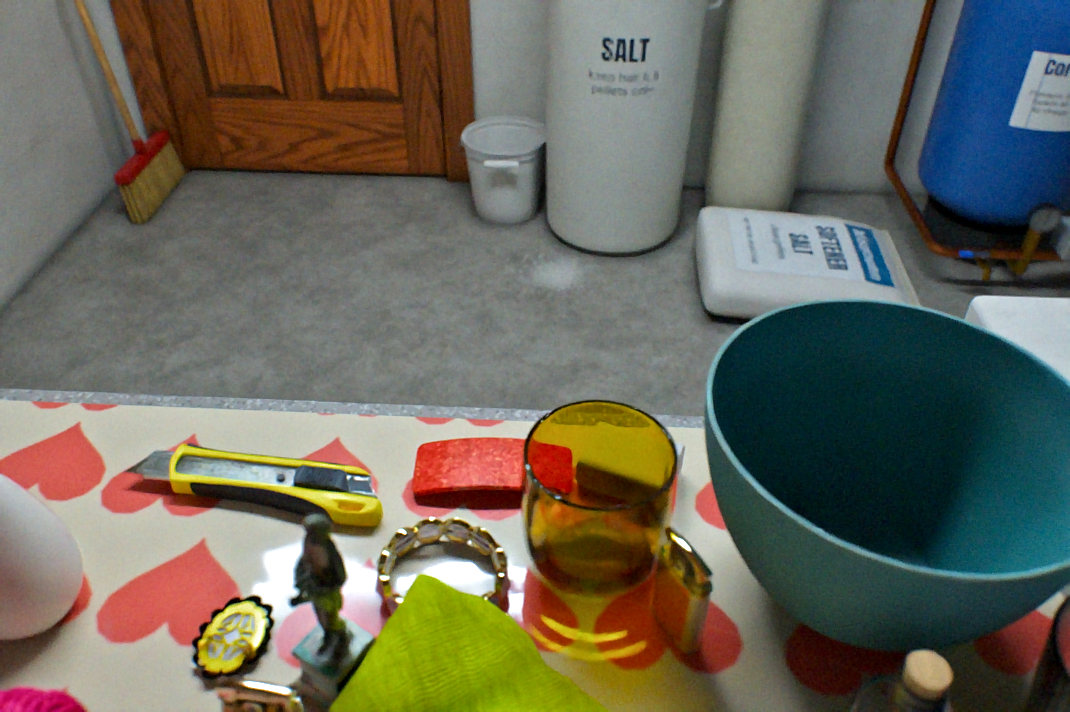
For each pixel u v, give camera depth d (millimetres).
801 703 423
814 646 447
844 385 504
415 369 2019
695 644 438
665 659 441
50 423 574
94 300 2228
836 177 2678
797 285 2098
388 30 2490
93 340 2098
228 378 1990
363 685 396
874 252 2226
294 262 2372
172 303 2219
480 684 410
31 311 2189
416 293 2259
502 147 2604
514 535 503
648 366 2031
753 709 420
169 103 2644
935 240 2229
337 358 2049
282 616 460
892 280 2156
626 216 2314
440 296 2249
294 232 2495
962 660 442
